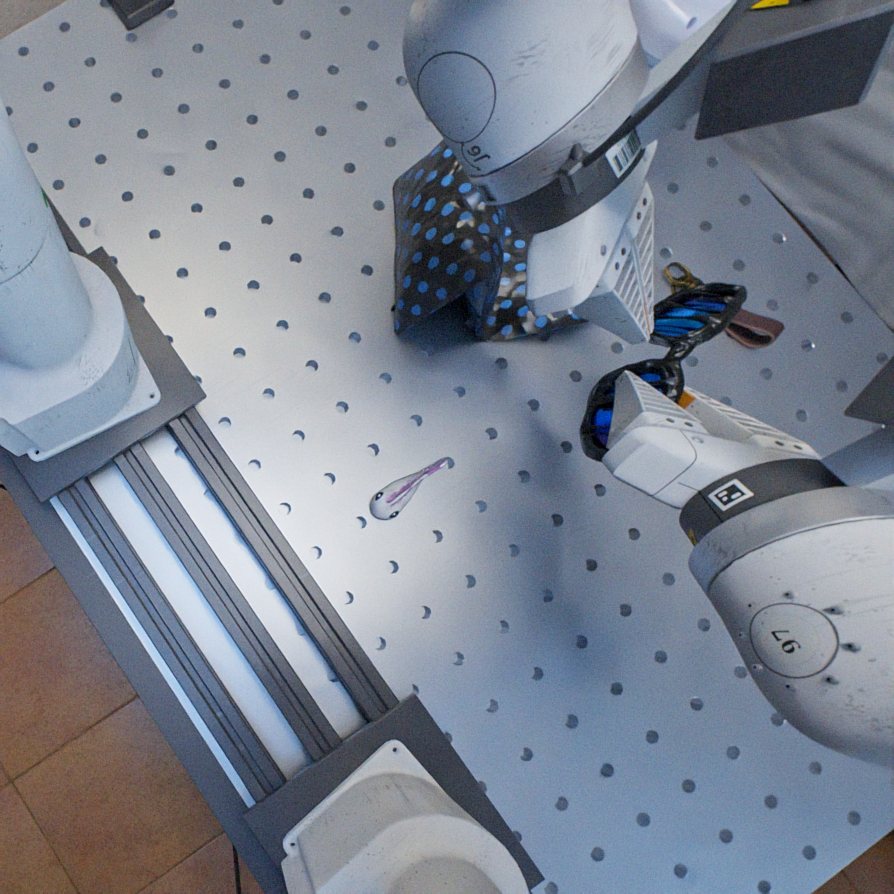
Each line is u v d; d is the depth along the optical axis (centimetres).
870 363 45.1
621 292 28.7
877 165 41.0
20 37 49.3
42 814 115.5
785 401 44.8
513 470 44.3
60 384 33.8
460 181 39.1
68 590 121.1
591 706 42.0
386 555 43.5
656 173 47.3
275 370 45.4
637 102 21.6
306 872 34.0
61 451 41.0
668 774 41.4
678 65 20.3
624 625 42.7
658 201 47.0
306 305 46.1
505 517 43.8
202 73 48.8
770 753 41.5
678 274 46.2
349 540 43.7
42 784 116.2
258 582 43.3
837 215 44.5
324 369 45.4
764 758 41.5
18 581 121.4
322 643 39.7
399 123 48.0
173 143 48.0
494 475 44.2
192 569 40.5
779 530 20.8
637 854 40.7
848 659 17.6
